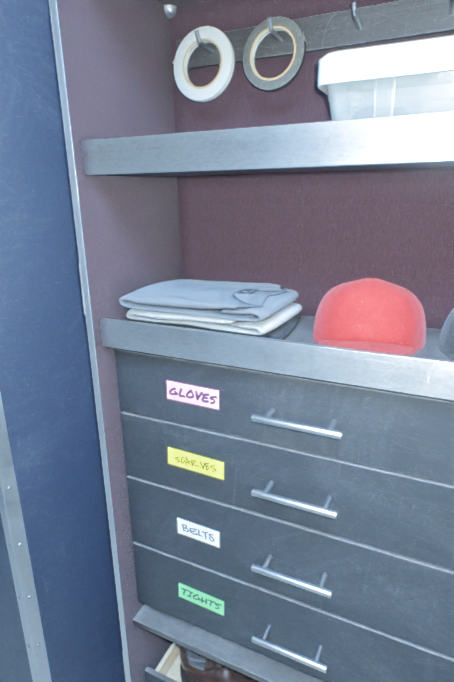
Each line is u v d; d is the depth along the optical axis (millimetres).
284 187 910
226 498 865
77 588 1110
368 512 745
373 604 791
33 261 875
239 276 1006
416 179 808
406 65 567
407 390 633
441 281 837
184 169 681
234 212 969
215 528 899
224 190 965
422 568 732
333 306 752
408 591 755
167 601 1023
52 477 997
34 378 921
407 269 856
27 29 791
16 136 810
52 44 827
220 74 845
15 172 819
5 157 802
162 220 974
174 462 895
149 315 836
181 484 904
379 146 563
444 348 727
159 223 966
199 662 1111
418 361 616
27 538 979
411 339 727
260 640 876
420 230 828
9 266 842
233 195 960
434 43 550
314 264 928
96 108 767
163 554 985
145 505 966
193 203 1004
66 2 688
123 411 924
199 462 868
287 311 826
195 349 765
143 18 845
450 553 705
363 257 883
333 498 765
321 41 800
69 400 993
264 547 859
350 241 885
